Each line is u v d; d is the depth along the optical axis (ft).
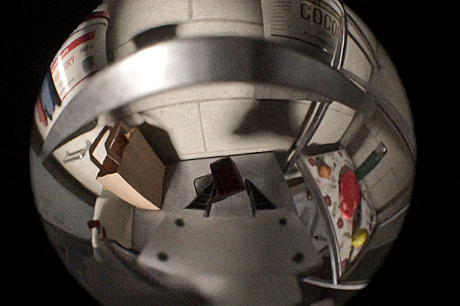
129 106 0.842
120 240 0.734
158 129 1.128
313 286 1.198
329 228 0.724
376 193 0.688
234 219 0.237
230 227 0.214
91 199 2.673
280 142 1.546
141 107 0.885
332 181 1.081
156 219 1.001
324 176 1.043
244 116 1.160
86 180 1.734
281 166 2.104
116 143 0.813
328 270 1.252
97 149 1.106
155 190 1.079
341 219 0.732
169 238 0.175
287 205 1.101
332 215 0.801
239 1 0.288
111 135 0.589
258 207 0.339
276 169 1.420
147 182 0.956
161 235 0.179
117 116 0.866
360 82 0.282
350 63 0.480
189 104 0.981
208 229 0.209
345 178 1.018
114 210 0.963
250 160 1.520
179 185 1.286
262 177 1.351
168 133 1.194
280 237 0.169
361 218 0.608
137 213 1.011
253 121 1.221
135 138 0.884
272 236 0.176
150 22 0.324
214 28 0.489
